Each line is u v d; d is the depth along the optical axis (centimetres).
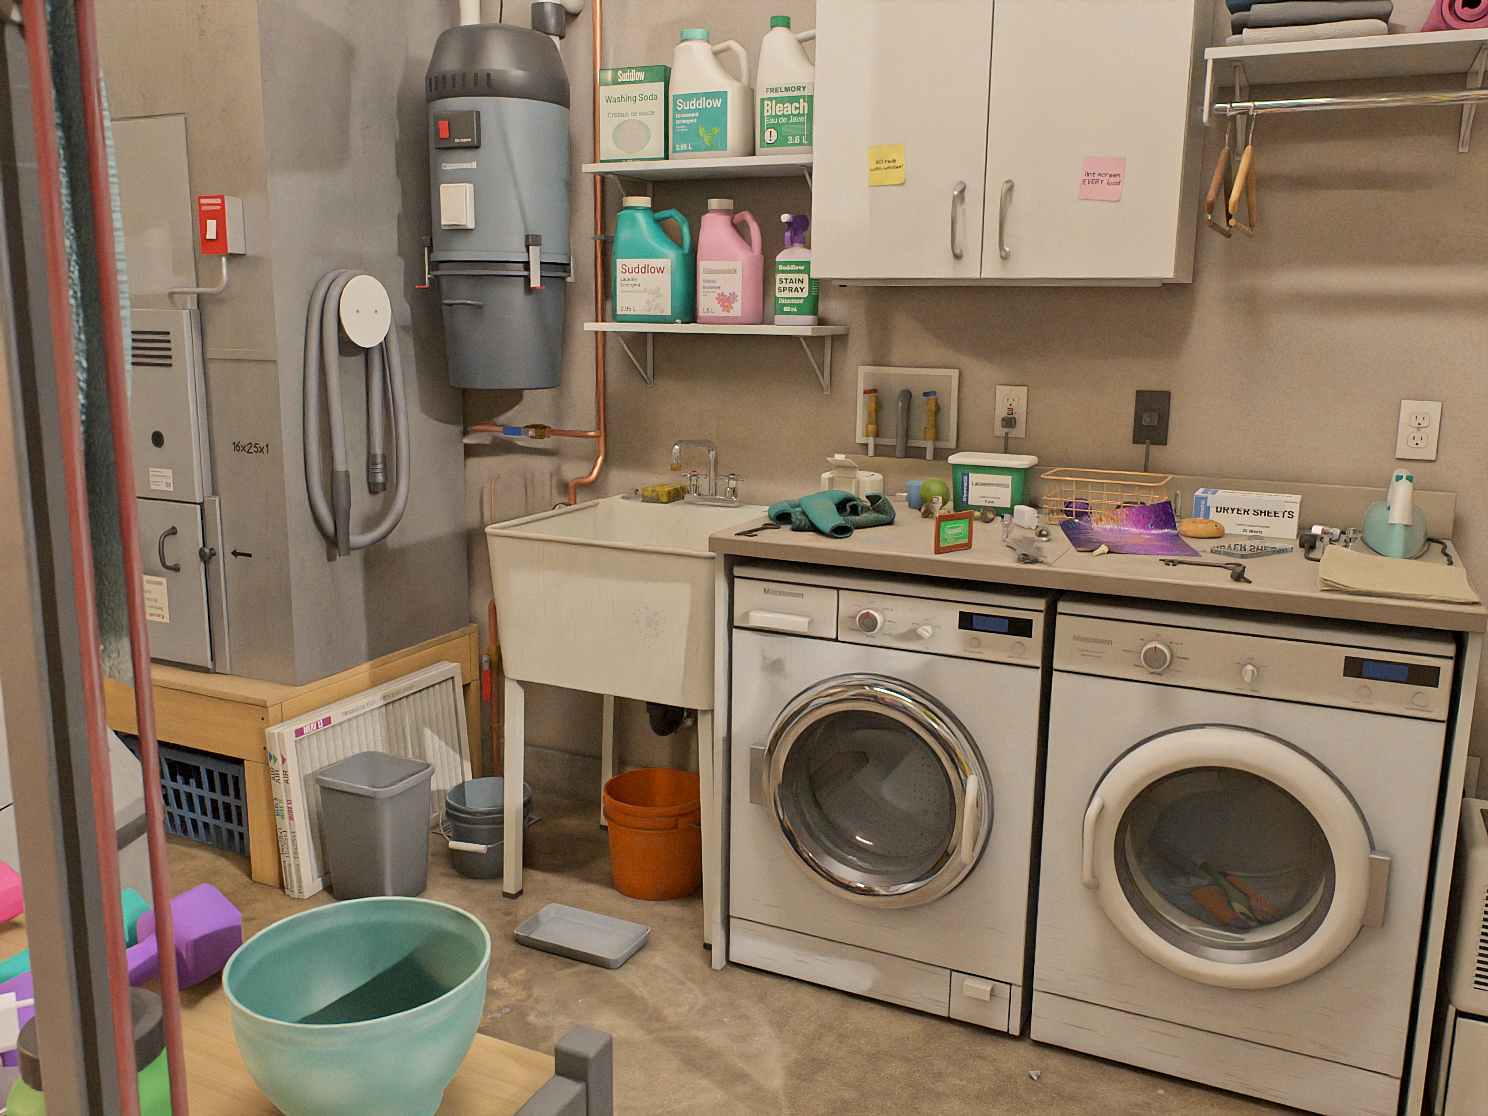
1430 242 233.6
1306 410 247.5
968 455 261.5
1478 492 237.0
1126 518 240.4
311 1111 72.4
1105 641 208.2
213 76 265.5
